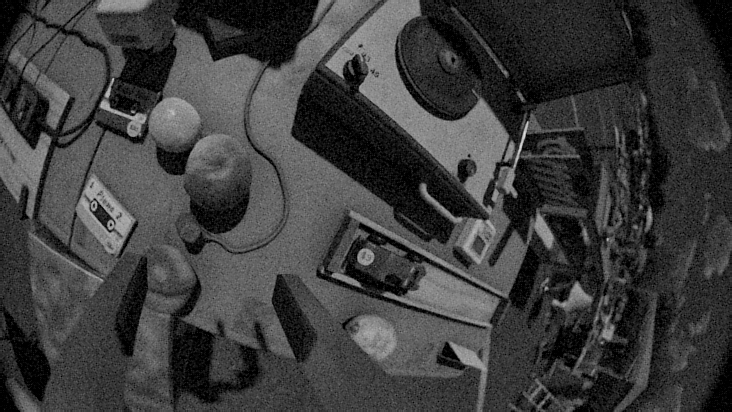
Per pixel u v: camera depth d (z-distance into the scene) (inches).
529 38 11.49
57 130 5.36
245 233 11.72
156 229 9.62
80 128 6.35
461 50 11.08
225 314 11.58
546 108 76.32
